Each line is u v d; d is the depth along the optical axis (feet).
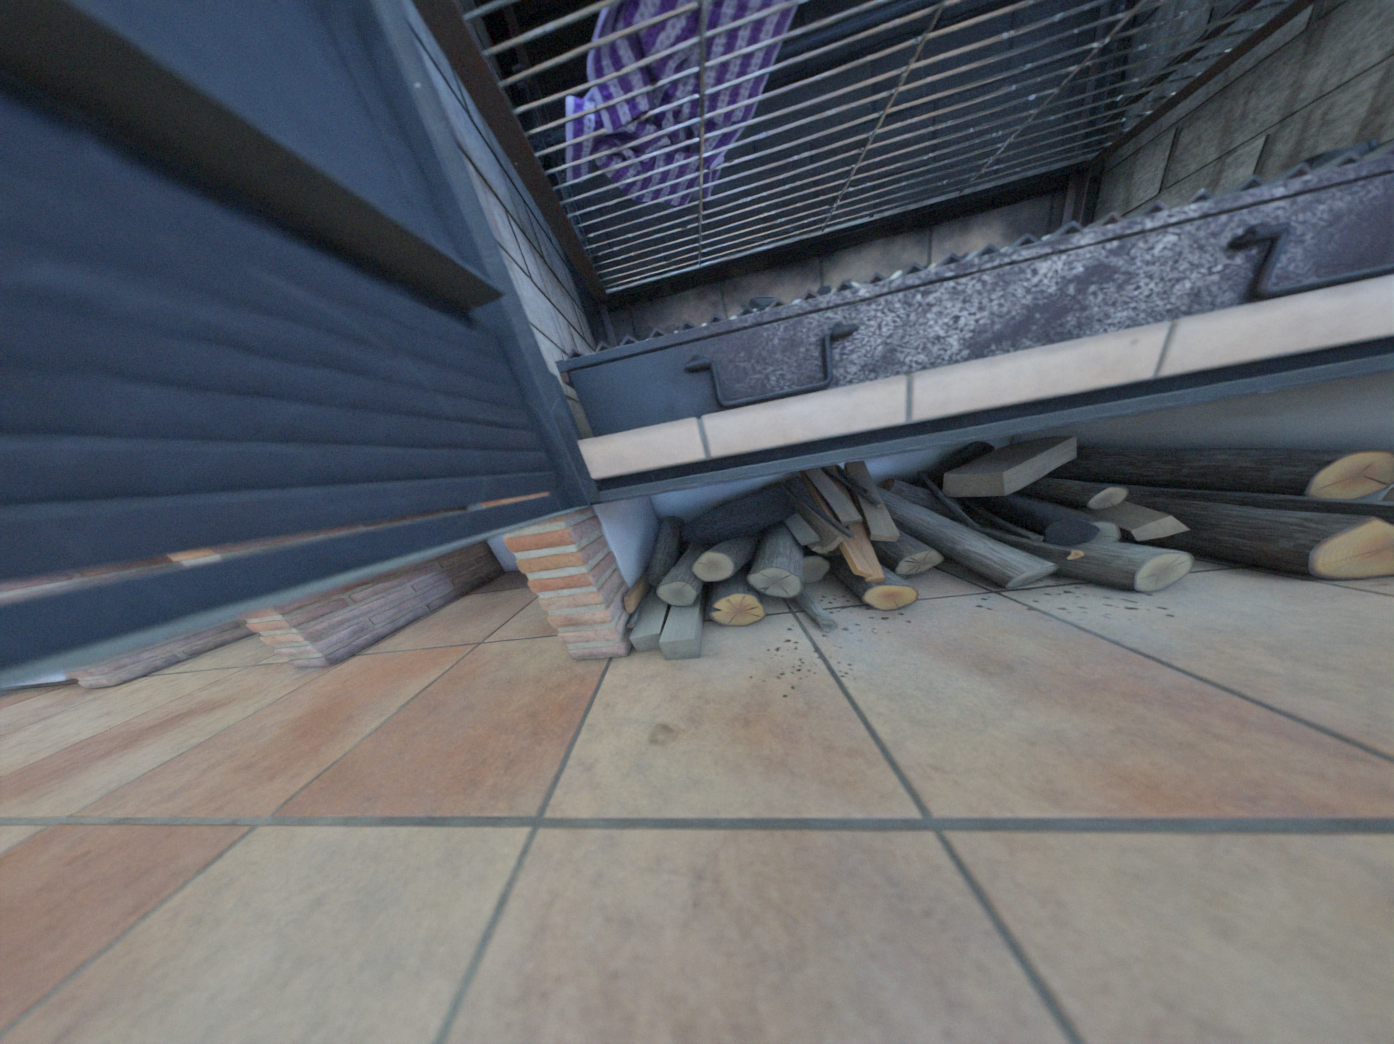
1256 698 0.832
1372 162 0.776
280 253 0.432
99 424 0.295
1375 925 0.476
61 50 0.285
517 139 1.103
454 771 1.054
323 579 0.443
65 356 0.284
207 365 0.356
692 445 1.088
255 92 0.470
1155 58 1.237
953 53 1.098
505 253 1.248
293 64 0.524
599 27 0.898
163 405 0.322
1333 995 0.429
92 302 0.301
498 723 1.244
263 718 1.578
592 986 0.550
